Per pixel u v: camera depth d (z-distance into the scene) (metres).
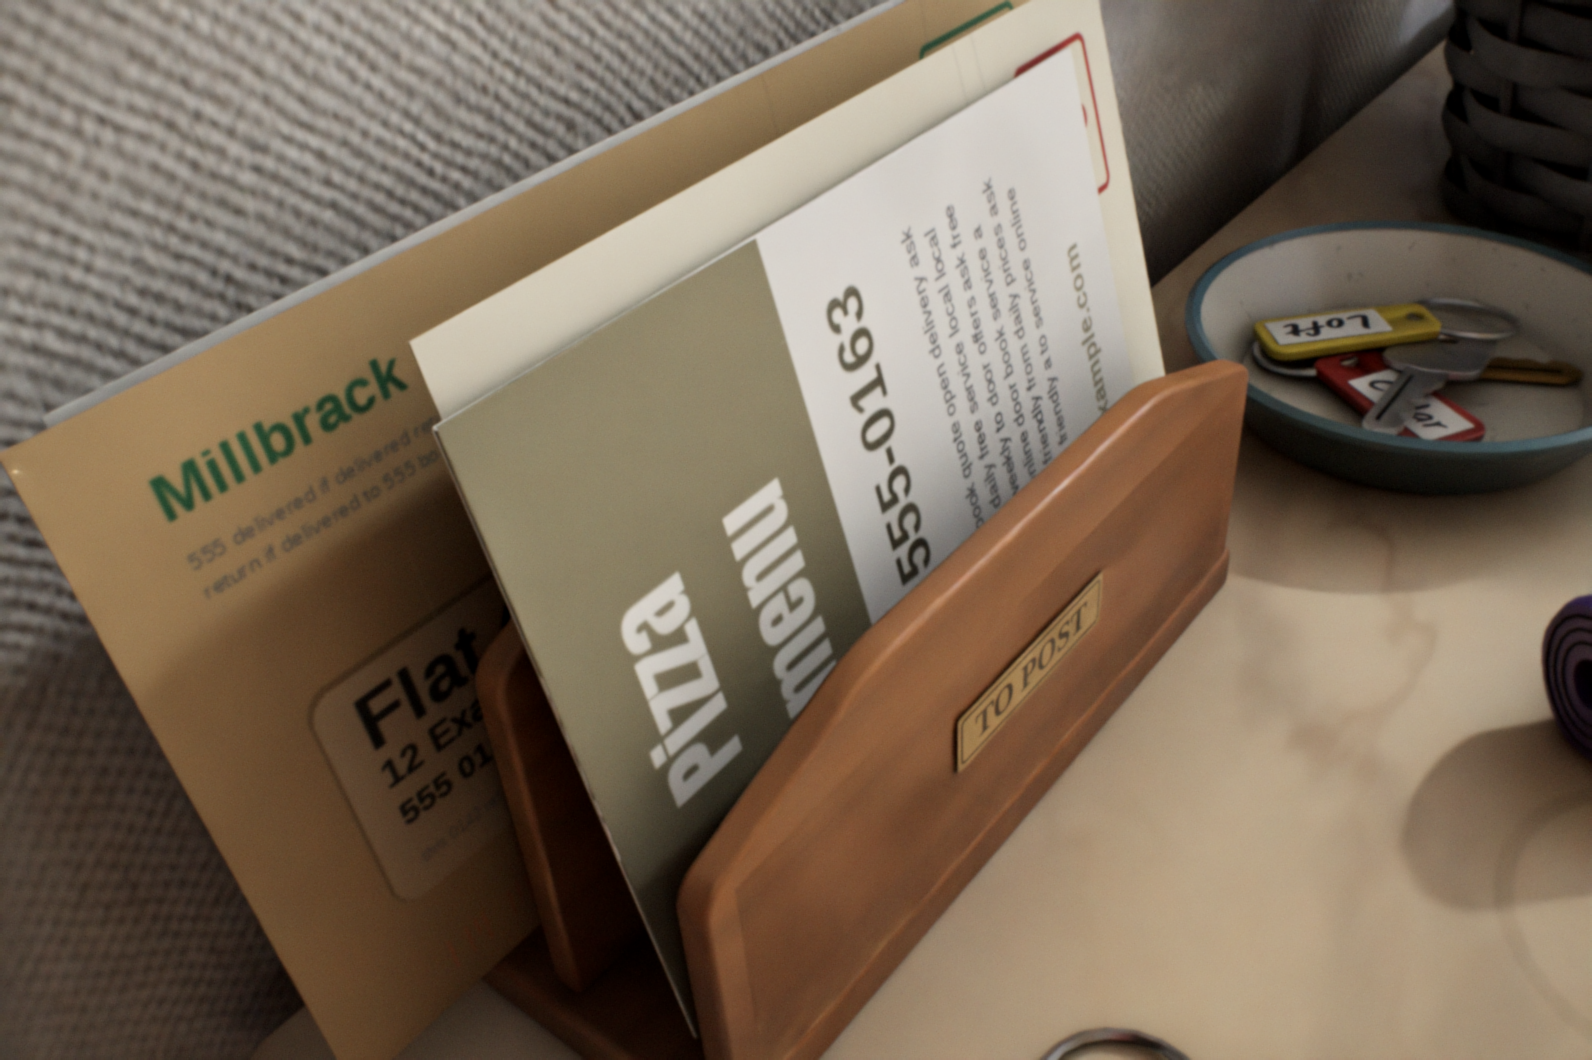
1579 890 0.251
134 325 0.199
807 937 0.214
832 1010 0.231
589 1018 0.231
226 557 0.185
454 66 0.226
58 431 0.167
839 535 0.230
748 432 0.212
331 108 0.212
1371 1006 0.236
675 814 0.210
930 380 0.242
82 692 0.212
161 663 0.181
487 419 0.178
